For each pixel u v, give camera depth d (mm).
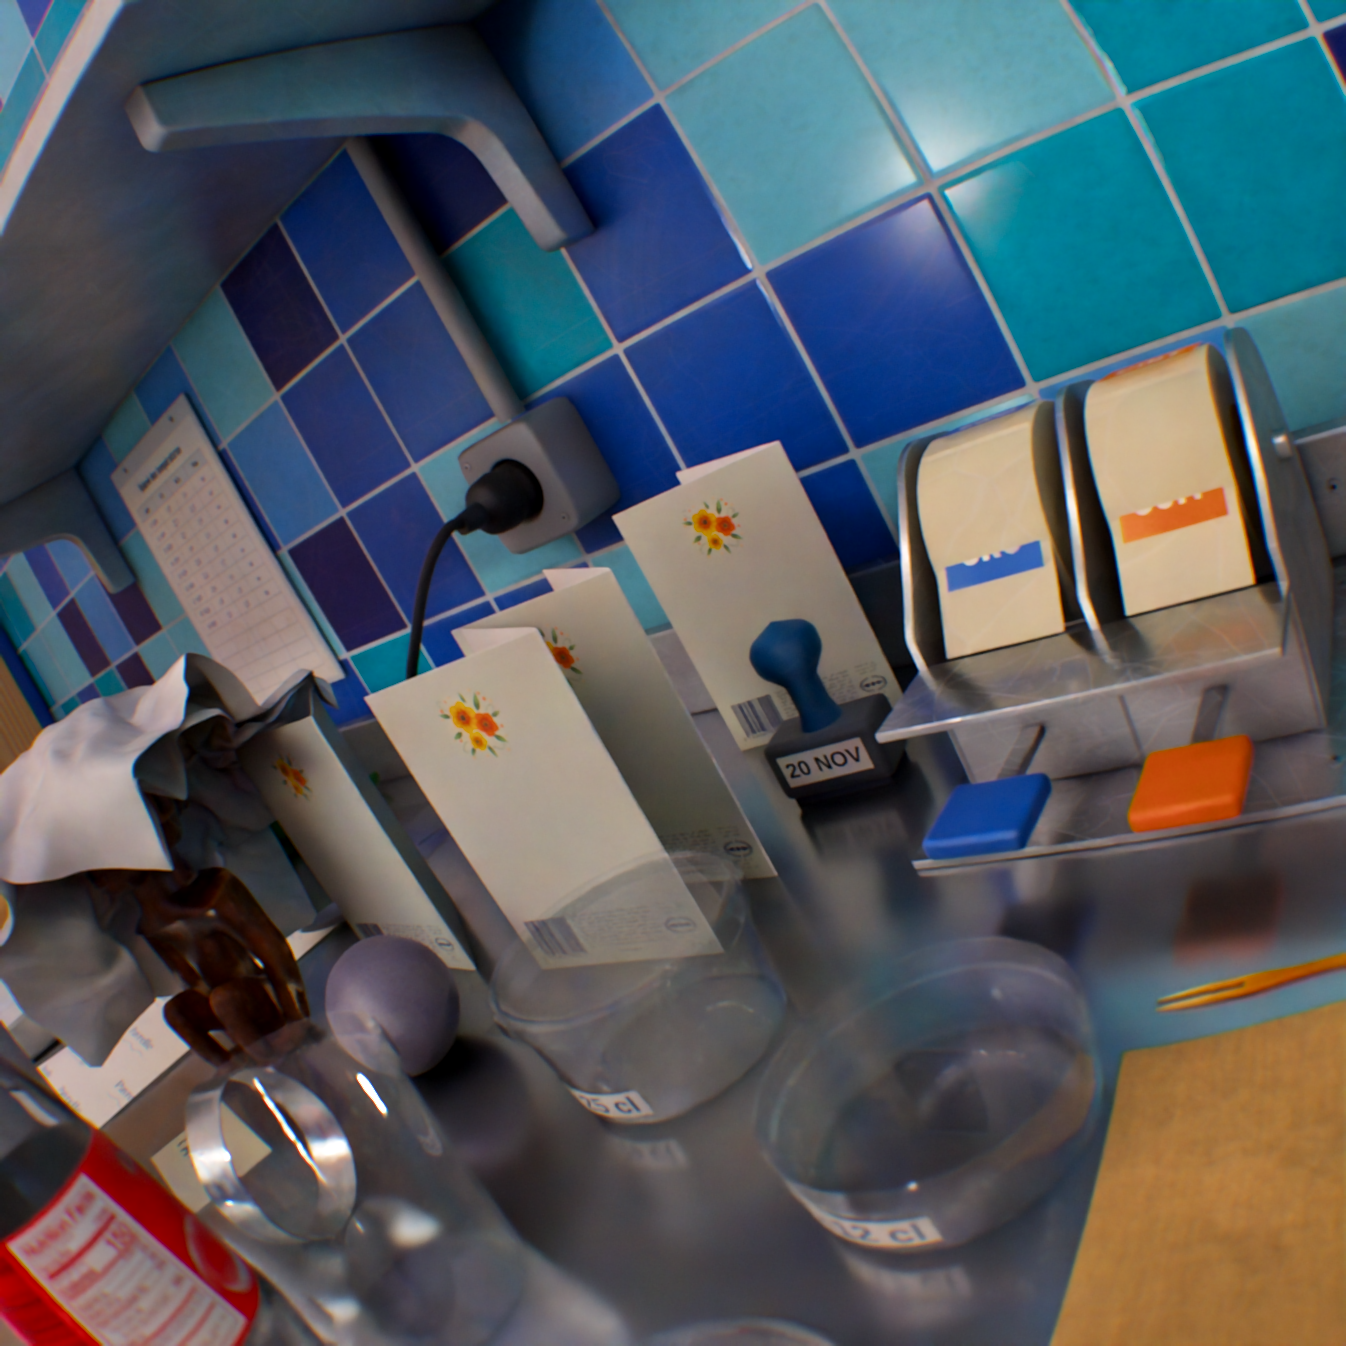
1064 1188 224
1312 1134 186
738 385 583
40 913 489
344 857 537
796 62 467
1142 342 446
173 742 461
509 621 464
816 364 550
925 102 444
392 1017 412
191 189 555
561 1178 330
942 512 403
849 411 554
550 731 404
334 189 671
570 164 567
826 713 482
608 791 404
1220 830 314
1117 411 356
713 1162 304
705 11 475
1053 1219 216
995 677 365
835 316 530
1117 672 319
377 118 482
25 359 641
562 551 723
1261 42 335
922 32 425
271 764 531
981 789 361
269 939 514
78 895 507
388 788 938
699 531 551
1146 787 306
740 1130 312
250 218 678
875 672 544
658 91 514
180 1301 173
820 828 472
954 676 385
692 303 572
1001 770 372
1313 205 362
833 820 473
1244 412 318
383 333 714
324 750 488
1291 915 259
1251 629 293
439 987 434
